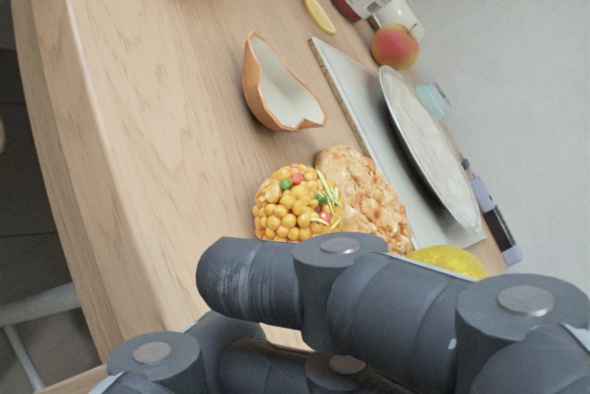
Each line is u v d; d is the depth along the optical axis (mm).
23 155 990
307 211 199
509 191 758
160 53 227
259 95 243
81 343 895
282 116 286
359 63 492
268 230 203
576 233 696
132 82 200
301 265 76
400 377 62
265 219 203
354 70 459
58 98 190
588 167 684
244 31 318
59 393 234
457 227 485
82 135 180
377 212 278
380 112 457
